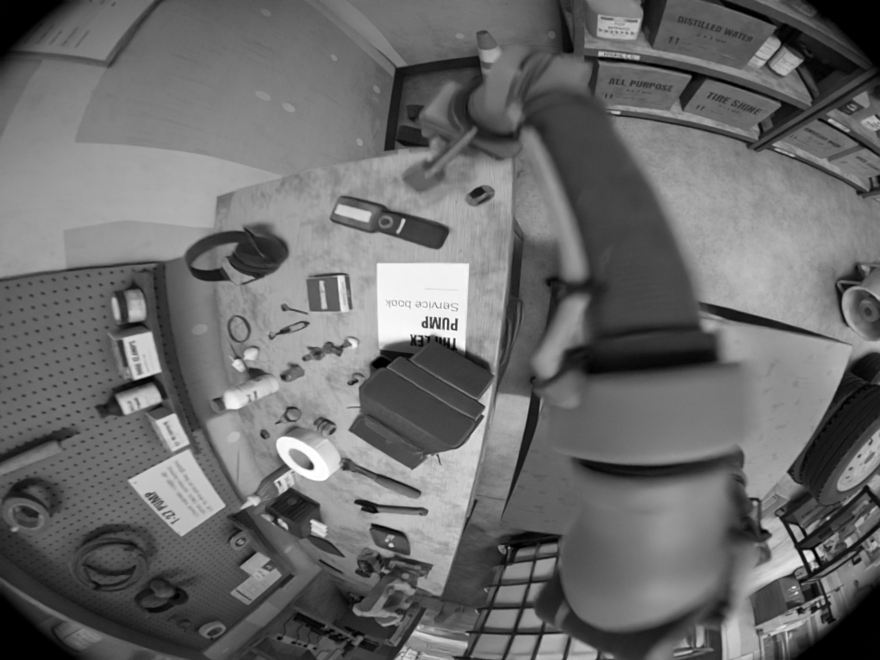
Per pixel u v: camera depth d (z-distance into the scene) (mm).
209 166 510
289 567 838
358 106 920
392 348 482
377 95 997
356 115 933
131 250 405
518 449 1456
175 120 363
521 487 444
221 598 455
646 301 62
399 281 448
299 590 888
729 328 280
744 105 420
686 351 53
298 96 645
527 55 86
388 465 571
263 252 447
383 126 1125
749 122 501
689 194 882
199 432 588
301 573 934
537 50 85
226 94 435
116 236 363
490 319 422
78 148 197
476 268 410
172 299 528
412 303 450
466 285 415
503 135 189
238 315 608
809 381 228
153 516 394
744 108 437
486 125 168
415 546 652
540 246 1182
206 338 632
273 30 390
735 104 446
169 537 410
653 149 876
